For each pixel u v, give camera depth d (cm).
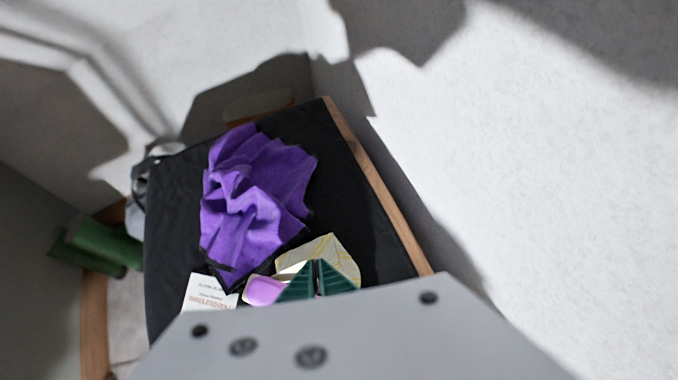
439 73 21.3
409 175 38.2
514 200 18.1
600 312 11.2
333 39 45.2
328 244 31.2
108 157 72.0
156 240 34.9
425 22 19.4
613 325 10.2
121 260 73.5
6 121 41.2
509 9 11.1
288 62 74.1
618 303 9.8
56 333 52.2
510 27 11.8
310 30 58.2
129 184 86.6
